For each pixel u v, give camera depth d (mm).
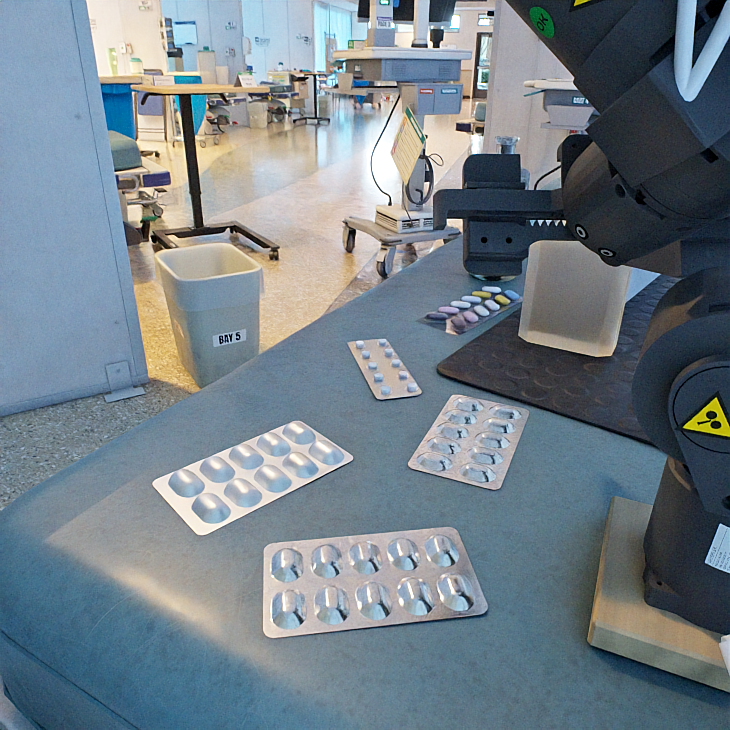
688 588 239
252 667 241
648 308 599
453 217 294
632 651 241
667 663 236
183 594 273
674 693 231
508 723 221
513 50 3517
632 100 180
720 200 194
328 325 560
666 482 245
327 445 371
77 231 1723
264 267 3170
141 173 2718
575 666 242
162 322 2483
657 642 235
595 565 292
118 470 357
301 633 254
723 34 157
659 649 235
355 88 3101
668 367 205
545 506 331
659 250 319
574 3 180
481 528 315
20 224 1641
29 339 1769
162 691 244
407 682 235
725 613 233
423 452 376
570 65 200
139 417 1812
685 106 166
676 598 243
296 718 225
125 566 289
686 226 222
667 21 166
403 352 508
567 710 225
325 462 364
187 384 2002
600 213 247
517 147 3722
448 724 220
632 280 602
